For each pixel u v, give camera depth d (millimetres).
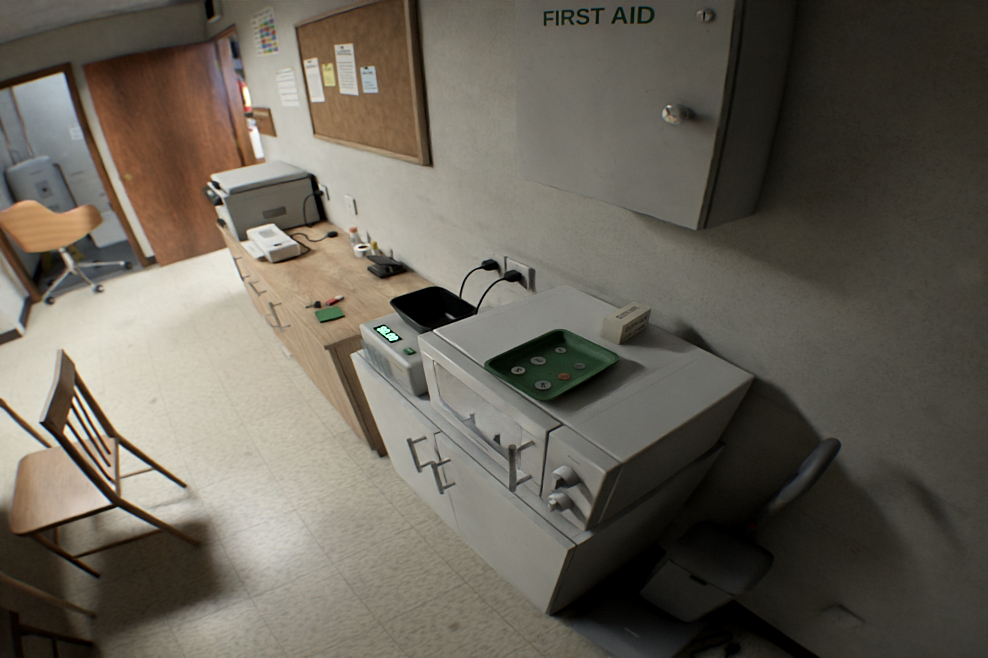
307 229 2190
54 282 3314
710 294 820
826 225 593
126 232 3266
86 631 1076
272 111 2207
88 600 1187
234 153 3309
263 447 1893
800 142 557
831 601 881
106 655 1014
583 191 724
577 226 996
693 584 896
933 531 623
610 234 935
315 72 1549
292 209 2142
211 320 2772
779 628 1079
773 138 580
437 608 1302
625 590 1272
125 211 3173
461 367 820
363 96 1369
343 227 2150
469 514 1175
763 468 904
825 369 701
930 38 347
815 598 921
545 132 714
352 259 1873
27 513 1067
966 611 582
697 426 743
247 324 2723
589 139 656
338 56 1356
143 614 1182
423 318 1176
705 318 855
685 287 857
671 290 887
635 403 732
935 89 383
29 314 2927
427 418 1061
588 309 970
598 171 678
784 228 647
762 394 829
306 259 1891
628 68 537
